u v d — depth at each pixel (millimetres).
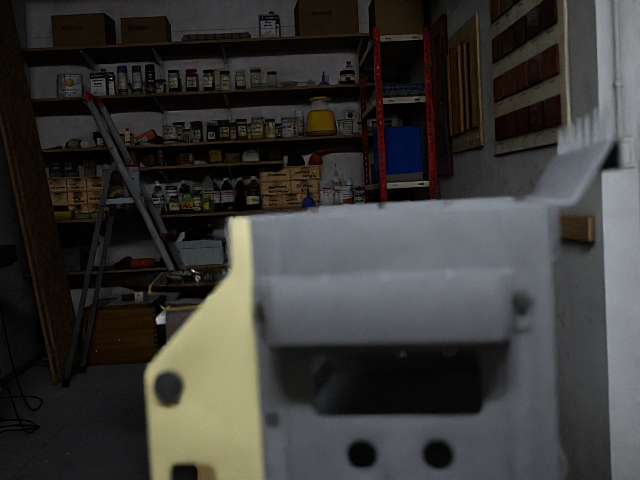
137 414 4343
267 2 6174
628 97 2322
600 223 2357
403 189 5967
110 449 3746
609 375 2359
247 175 6231
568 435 2737
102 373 5447
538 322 914
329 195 5937
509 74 3147
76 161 6085
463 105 3989
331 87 5772
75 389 5012
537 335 915
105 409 4484
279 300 903
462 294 871
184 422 986
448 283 873
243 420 974
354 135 5793
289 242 956
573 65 2507
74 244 5878
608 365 2357
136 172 5176
